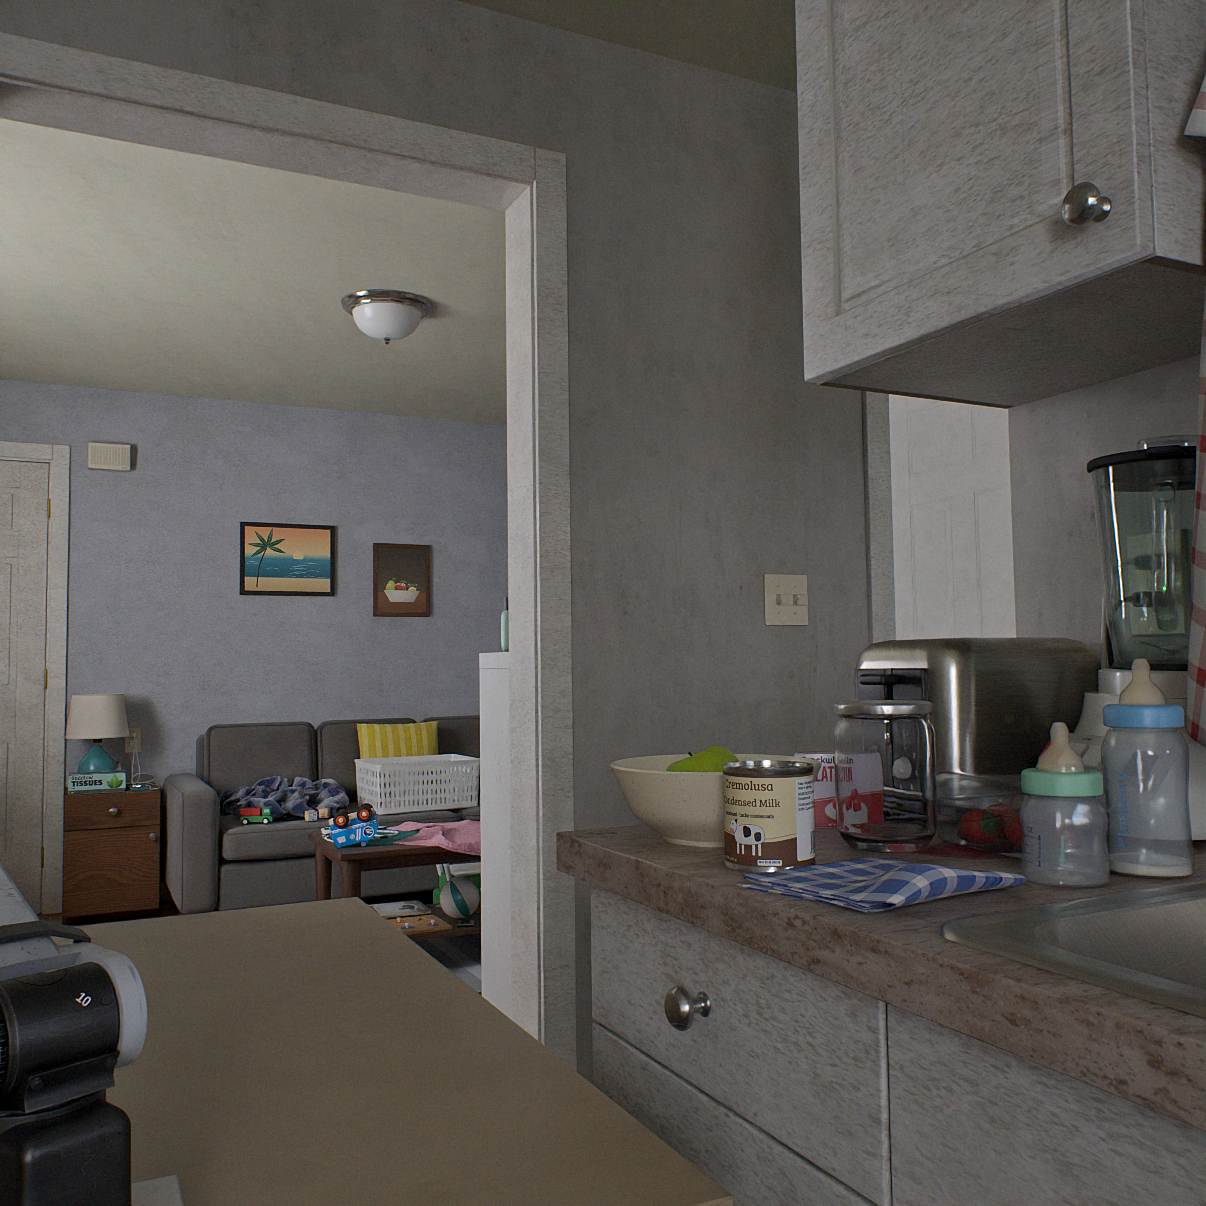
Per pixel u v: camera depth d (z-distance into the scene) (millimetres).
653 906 902
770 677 2410
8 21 1814
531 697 2173
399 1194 674
